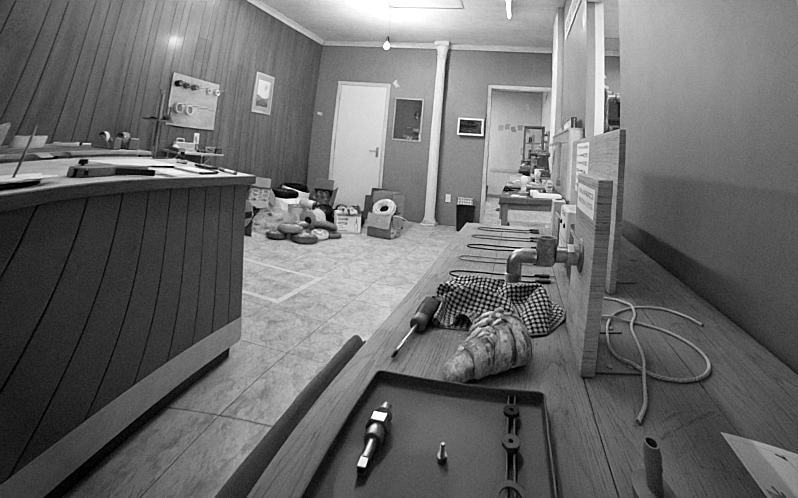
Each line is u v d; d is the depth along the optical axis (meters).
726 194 0.669
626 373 0.426
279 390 1.352
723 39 0.732
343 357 0.491
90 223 0.956
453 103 6.057
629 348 0.497
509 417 0.332
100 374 1.014
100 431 1.040
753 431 0.343
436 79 6.002
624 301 0.684
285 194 4.676
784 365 0.450
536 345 0.517
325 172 6.059
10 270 0.830
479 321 0.489
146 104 3.011
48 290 0.889
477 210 5.676
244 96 4.510
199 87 3.616
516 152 10.079
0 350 0.842
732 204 0.641
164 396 1.233
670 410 0.360
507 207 2.507
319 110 6.290
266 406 1.261
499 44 6.026
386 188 5.897
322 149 6.145
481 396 0.374
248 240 3.436
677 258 0.857
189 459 1.074
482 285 0.748
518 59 6.082
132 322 1.076
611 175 0.855
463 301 0.650
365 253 3.723
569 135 2.566
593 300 0.445
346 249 3.770
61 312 0.916
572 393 0.390
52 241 0.884
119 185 1.006
